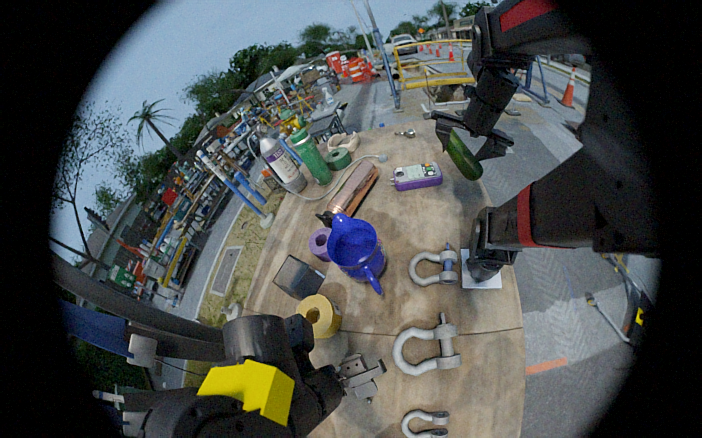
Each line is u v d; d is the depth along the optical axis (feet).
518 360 0.618
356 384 0.570
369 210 1.621
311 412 0.321
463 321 0.889
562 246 0.257
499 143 0.766
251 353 0.330
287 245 1.752
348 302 1.221
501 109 0.552
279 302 1.412
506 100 0.491
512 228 0.415
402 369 0.820
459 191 1.390
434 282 1.041
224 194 11.970
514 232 0.404
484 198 1.263
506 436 0.382
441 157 1.694
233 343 0.337
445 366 0.695
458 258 1.108
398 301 1.108
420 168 1.541
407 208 1.486
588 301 1.704
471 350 0.778
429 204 1.429
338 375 0.590
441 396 0.694
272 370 0.291
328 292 1.316
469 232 1.171
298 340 0.558
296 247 1.691
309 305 1.134
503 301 0.842
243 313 1.477
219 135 28.642
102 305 0.312
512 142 0.740
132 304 0.510
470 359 0.752
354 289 1.260
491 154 0.825
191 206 8.240
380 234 1.440
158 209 19.164
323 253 1.345
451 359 0.700
